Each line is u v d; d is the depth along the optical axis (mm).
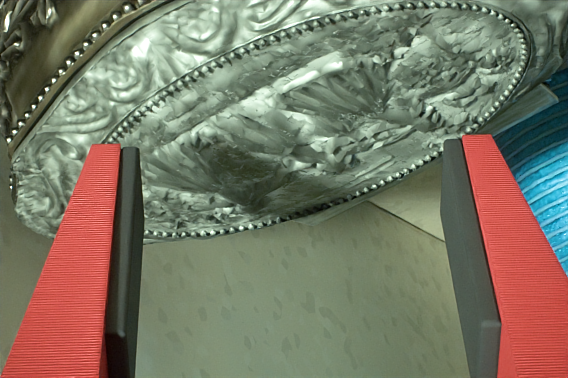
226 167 208
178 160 205
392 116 202
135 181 177
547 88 213
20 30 212
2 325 222
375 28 186
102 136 201
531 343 153
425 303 324
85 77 196
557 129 276
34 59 210
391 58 191
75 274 162
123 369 159
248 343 268
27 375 150
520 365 150
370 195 232
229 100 195
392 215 328
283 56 189
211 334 261
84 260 164
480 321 158
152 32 189
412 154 215
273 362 272
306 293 289
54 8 205
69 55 202
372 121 203
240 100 196
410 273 324
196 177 209
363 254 311
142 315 248
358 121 202
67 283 161
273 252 286
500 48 195
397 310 314
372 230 318
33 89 211
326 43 188
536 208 274
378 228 320
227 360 262
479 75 199
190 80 191
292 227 294
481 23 190
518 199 173
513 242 166
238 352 265
